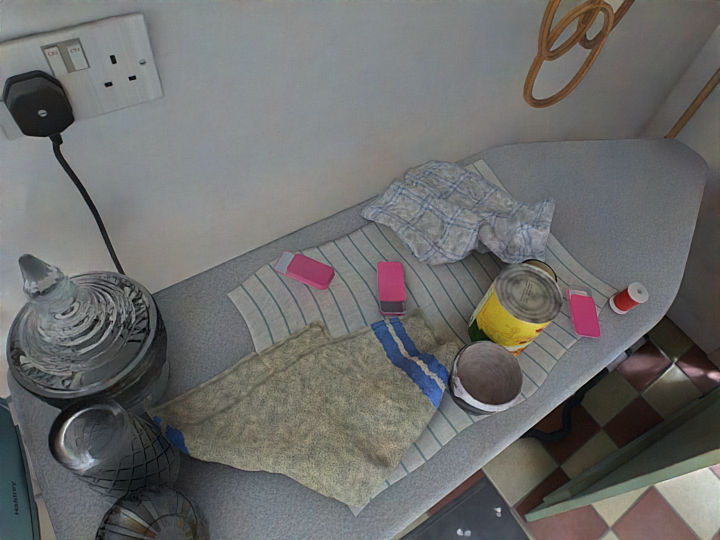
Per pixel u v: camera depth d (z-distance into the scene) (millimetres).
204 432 469
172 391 506
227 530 440
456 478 492
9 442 449
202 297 573
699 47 1263
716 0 1098
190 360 528
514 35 748
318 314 578
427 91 729
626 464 1093
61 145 456
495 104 871
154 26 426
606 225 724
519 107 931
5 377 650
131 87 443
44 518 852
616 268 678
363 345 558
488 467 1361
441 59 691
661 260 697
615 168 804
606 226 723
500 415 535
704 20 1146
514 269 525
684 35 1143
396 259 639
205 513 445
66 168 449
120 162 510
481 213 663
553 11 639
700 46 1262
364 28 568
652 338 1677
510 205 713
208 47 472
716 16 1171
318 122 643
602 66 1008
